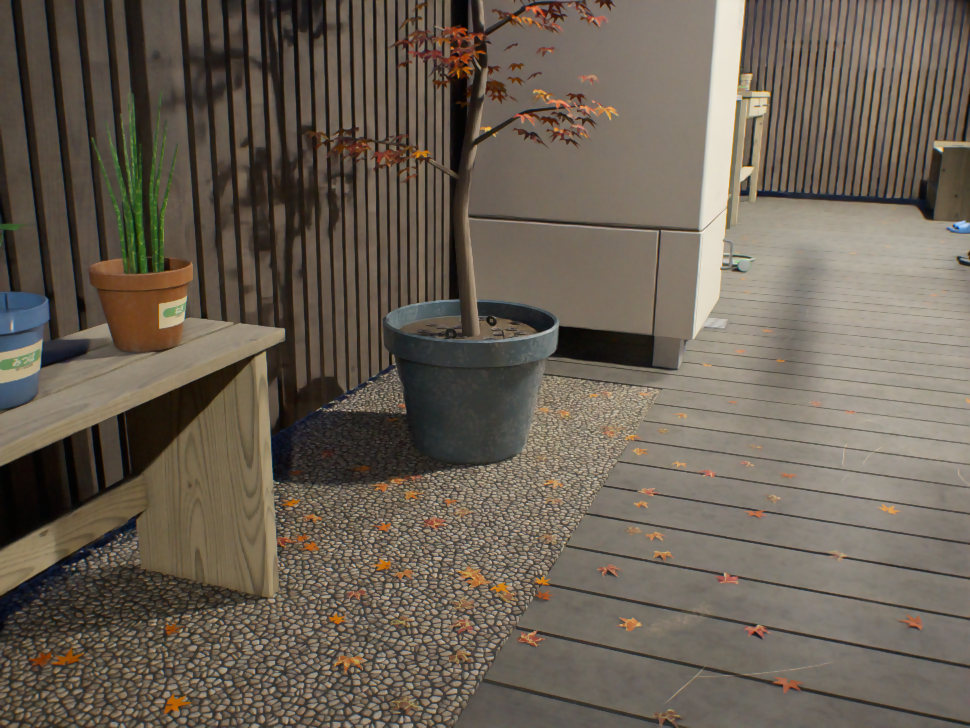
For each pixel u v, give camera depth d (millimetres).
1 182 1319
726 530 1768
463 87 2860
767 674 1329
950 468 2079
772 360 2904
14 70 1303
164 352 1297
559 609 1490
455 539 1717
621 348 3009
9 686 1271
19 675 1295
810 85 7175
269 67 1885
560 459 2098
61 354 1279
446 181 2820
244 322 1915
